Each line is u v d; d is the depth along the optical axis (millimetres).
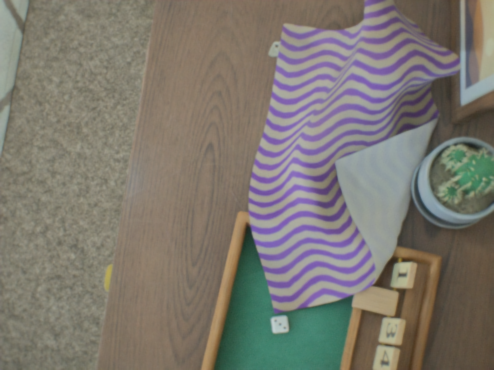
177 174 1049
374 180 1029
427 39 1017
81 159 1827
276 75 1067
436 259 998
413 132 1029
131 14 1877
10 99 1843
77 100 1848
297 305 1013
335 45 1063
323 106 1000
